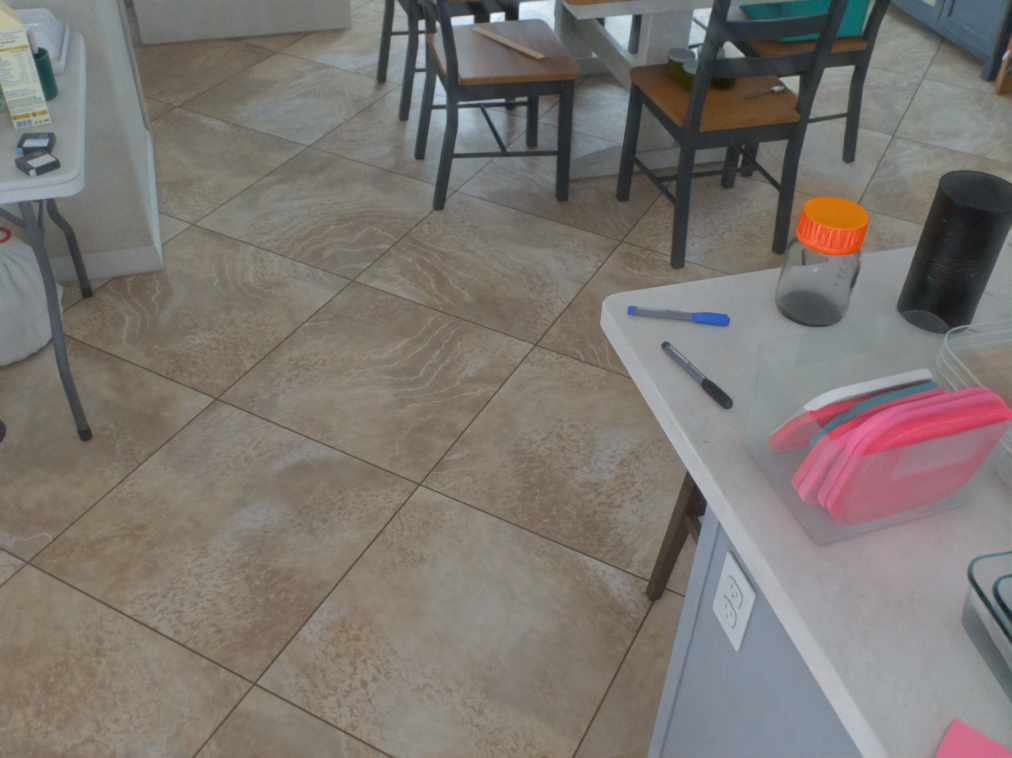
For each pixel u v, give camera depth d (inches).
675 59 118.44
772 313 54.88
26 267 100.81
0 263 98.57
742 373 50.90
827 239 50.65
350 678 77.63
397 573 85.48
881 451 38.43
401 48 169.48
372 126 147.58
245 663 78.33
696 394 49.55
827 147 147.38
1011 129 153.93
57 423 97.95
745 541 42.92
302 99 153.56
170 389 102.27
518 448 97.47
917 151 147.38
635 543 88.88
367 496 92.05
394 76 160.95
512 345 109.59
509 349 109.04
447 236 125.73
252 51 166.49
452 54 117.08
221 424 98.62
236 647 79.40
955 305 52.30
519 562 86.82
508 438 98.48
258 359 106.34
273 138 143.75
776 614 41.38
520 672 78.55
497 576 85.60
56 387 101.92
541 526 90.01
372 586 84.36
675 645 56.62
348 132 145.90
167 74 158.68
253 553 86.59
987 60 165.97
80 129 83.10
